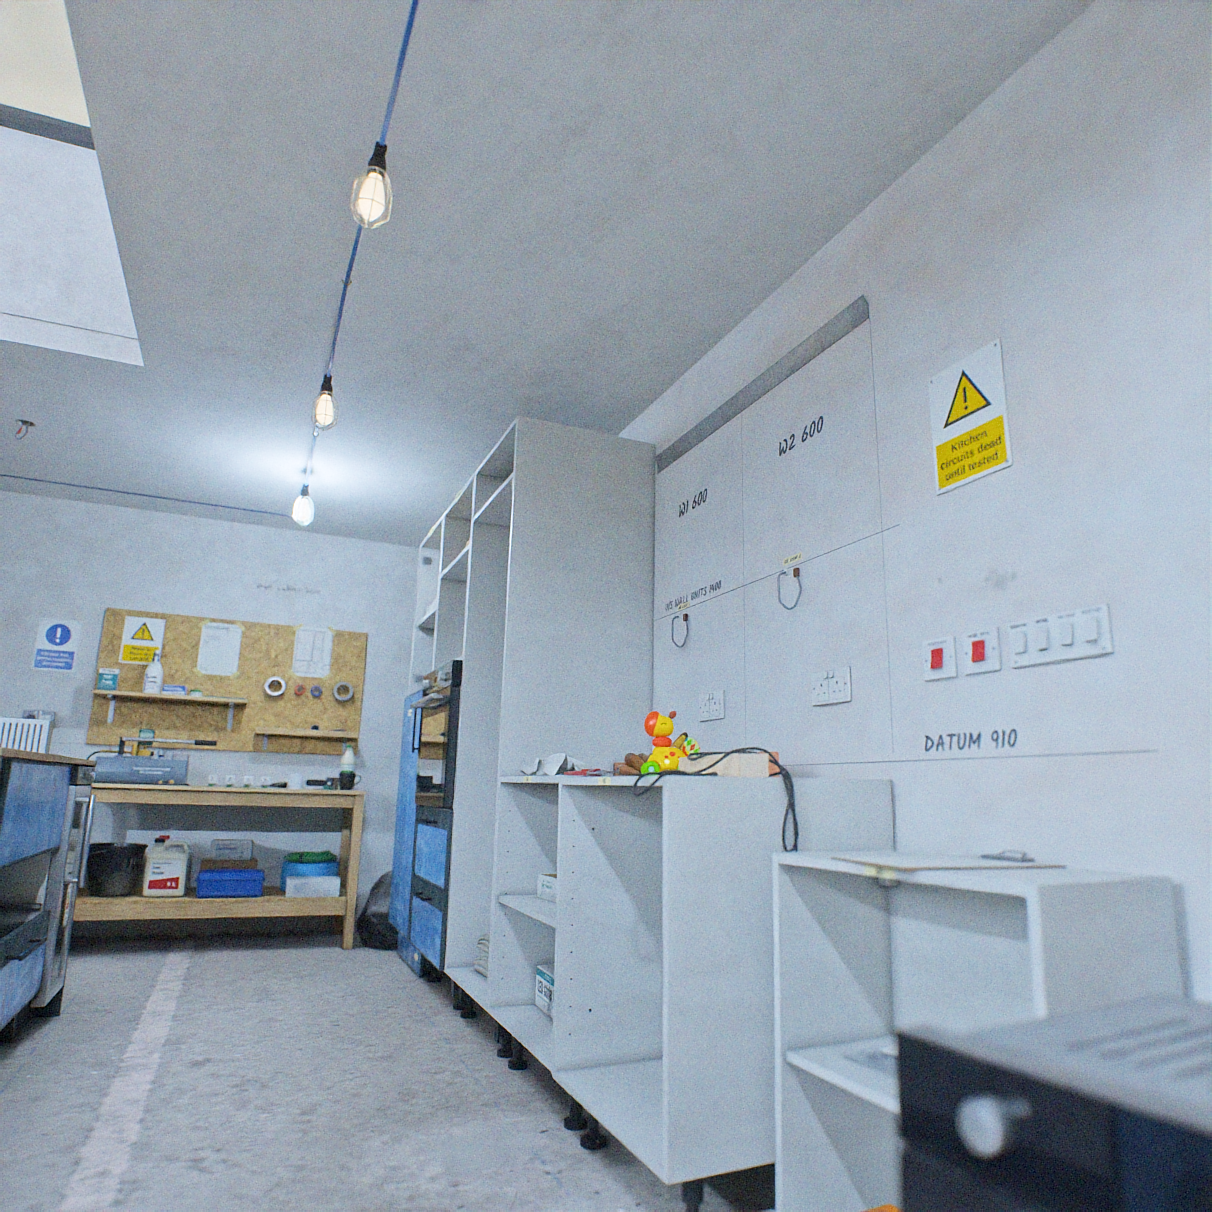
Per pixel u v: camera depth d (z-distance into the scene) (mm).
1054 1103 604
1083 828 1384
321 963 3801
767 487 2411
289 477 4102
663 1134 1455
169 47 1679
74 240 2993
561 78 1750
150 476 4122
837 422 2137
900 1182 716
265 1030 2731
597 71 1730
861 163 1968
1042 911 1070
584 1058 1985
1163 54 1387
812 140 1902
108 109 1840
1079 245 1513
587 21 1614
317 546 5003
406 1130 1966
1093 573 1420
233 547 4803
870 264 2079
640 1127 1630
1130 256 1414
